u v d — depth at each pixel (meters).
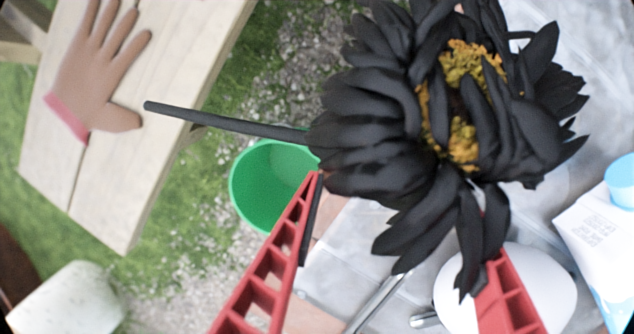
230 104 0.874
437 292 0.166
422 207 0.076
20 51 0.458
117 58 0.406
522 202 0.176
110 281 1.167
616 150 0.158
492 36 0.087
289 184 0.919
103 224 0.519
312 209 0.090
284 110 0.857
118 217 0.508
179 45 0.397
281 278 0.081
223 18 0.379
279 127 0.146
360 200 0.191
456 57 0.083
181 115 0.168
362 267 0.207
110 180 0.485
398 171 0.072
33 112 0.469
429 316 0.207
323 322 0.228
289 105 0.850
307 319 0.229
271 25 0.789
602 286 0.134
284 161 0.901
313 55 0.798
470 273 0.077
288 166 0.904
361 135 0.080
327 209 0.195
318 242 0.205
